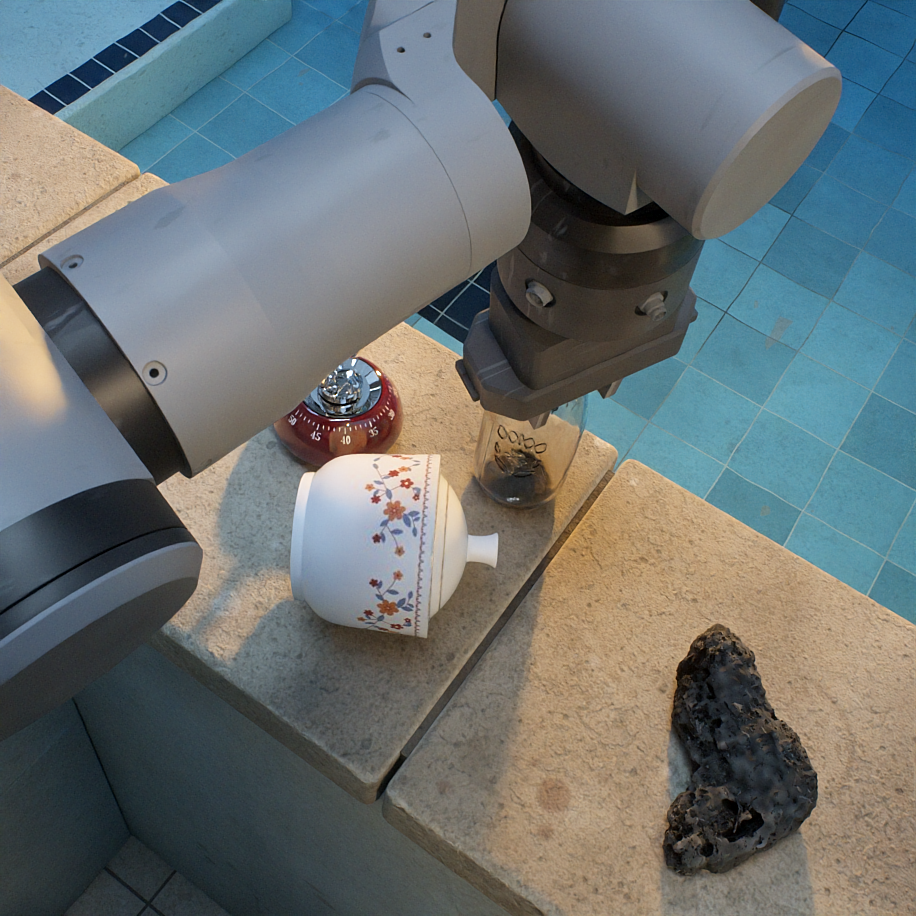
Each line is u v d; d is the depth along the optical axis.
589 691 0.606
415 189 0.283
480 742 0.579
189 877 1.294
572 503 0.685
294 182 0.275
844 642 0.647
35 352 0.230
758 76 0.302
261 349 0.267
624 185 0.345
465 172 0.290
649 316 0.431
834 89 0.320
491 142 0.292
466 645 0.614
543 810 0.561
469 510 0.671
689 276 0.429
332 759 0.571
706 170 0.311
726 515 0.695
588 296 0.411
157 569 0.217
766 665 0.630
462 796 0.560
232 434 0.278
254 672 0.587
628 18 0.317
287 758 0.710
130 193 0.808
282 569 0.628
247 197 0.271
